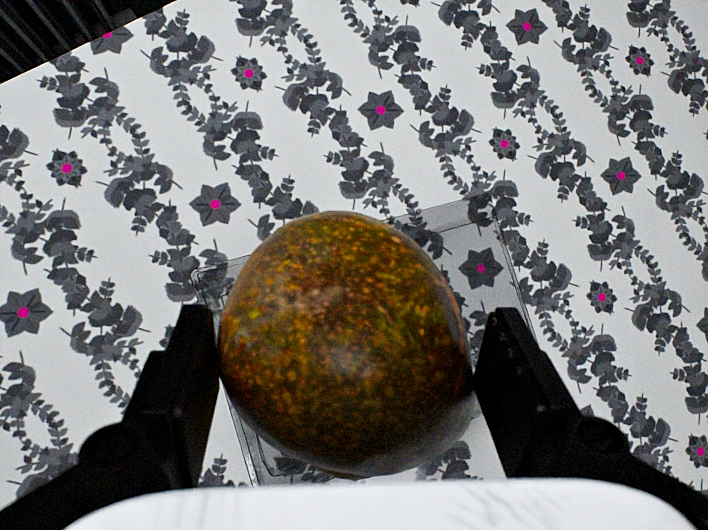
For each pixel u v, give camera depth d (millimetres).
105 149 351
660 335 400
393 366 121
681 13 431
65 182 345
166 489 91
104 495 89
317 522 72
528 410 119
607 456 104
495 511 76
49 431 329
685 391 399
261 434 135
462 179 388
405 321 124
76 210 344
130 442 99
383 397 121
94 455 98
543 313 387
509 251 388
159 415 103
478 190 389
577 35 414
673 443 393
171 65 363
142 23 363
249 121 368
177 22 366
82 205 345
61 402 332
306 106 375
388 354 121
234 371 126
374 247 129
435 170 385
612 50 418
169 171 356
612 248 401
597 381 389
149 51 362
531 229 392
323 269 124
